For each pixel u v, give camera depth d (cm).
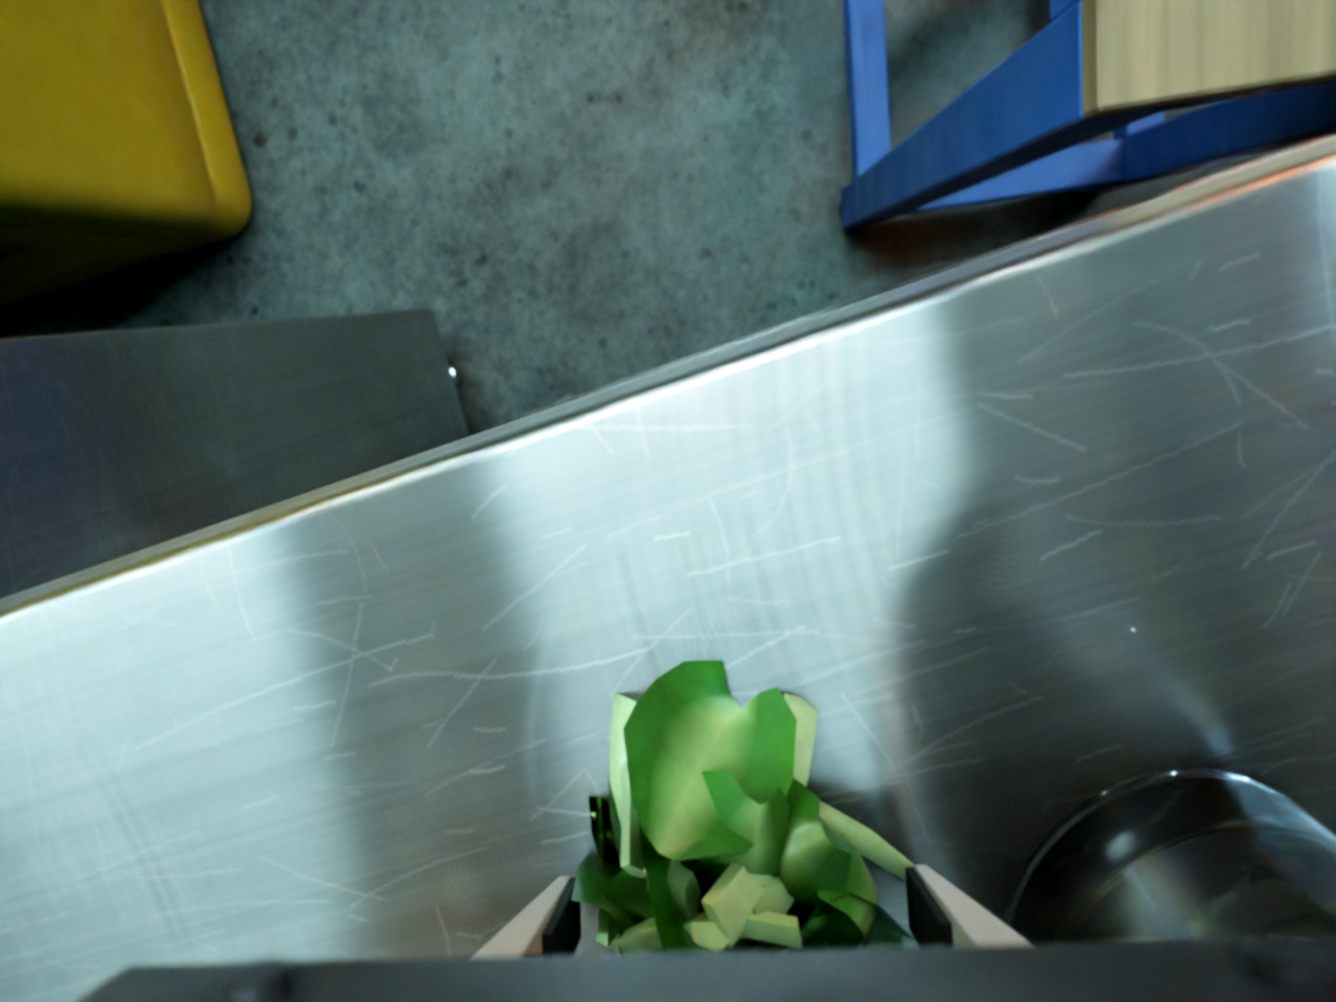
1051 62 36.4
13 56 71.7
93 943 22.0
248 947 21.6
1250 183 16.7
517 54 100.1
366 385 73.0
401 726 20.1
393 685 20.0
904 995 7.2
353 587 19.6
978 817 19.5
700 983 7.6
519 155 102.2
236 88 103.3
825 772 19.5
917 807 19.5
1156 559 18.1
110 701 20.6
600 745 19.8
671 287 103.8
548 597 19.3
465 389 108.0
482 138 102.2
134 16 88.4
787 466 18.3
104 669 20.4
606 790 20.1
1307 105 58.6
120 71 84.7
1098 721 18.8
